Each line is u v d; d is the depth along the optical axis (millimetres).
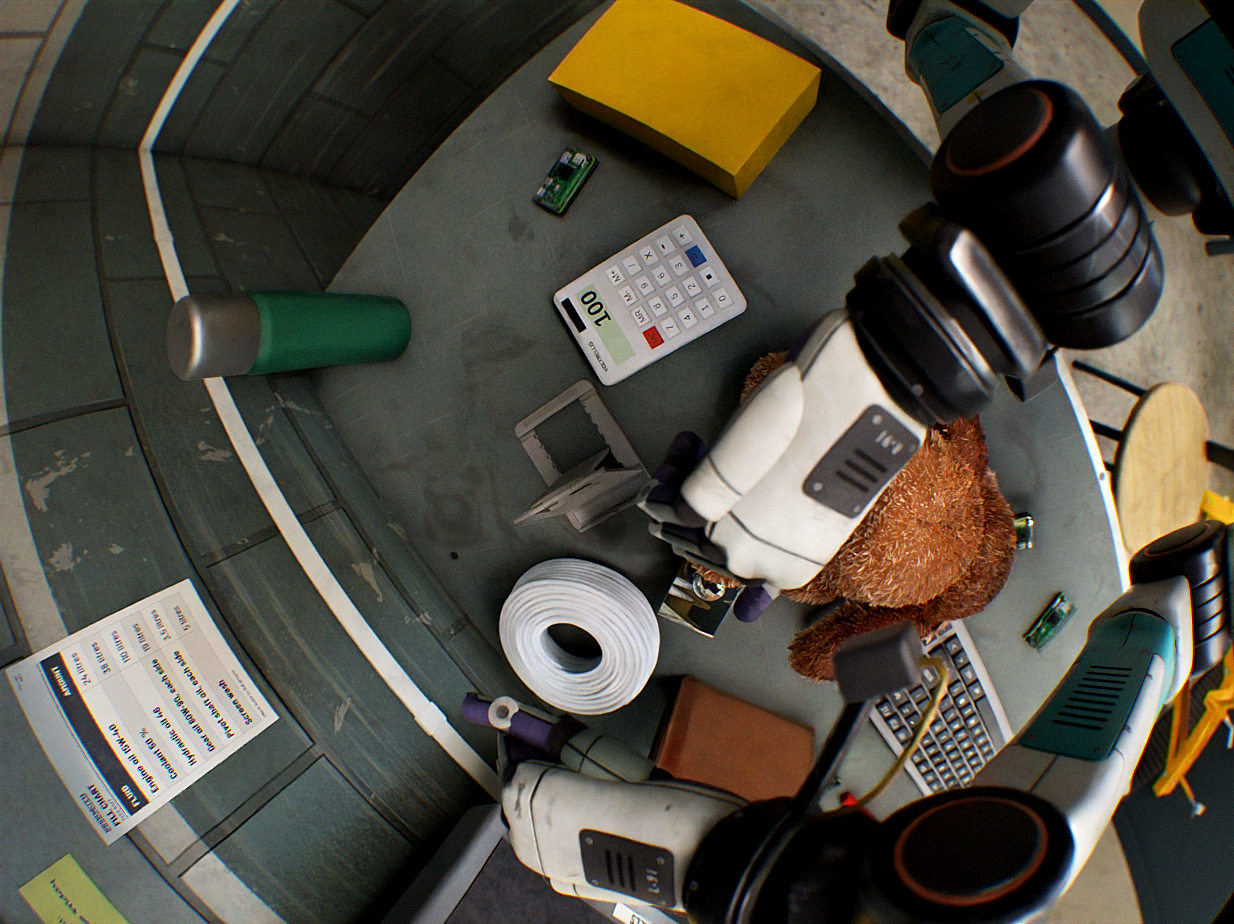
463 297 468
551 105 386
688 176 368
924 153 288
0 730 99
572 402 457
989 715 358
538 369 460
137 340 367
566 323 439
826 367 140
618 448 448
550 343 449
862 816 108
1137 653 105
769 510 158
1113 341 81
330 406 567
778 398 150
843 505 157
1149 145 103
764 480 158
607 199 397
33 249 242
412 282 483
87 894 80
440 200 449
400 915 220
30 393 228
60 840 93
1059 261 78
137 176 424
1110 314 76
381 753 373
